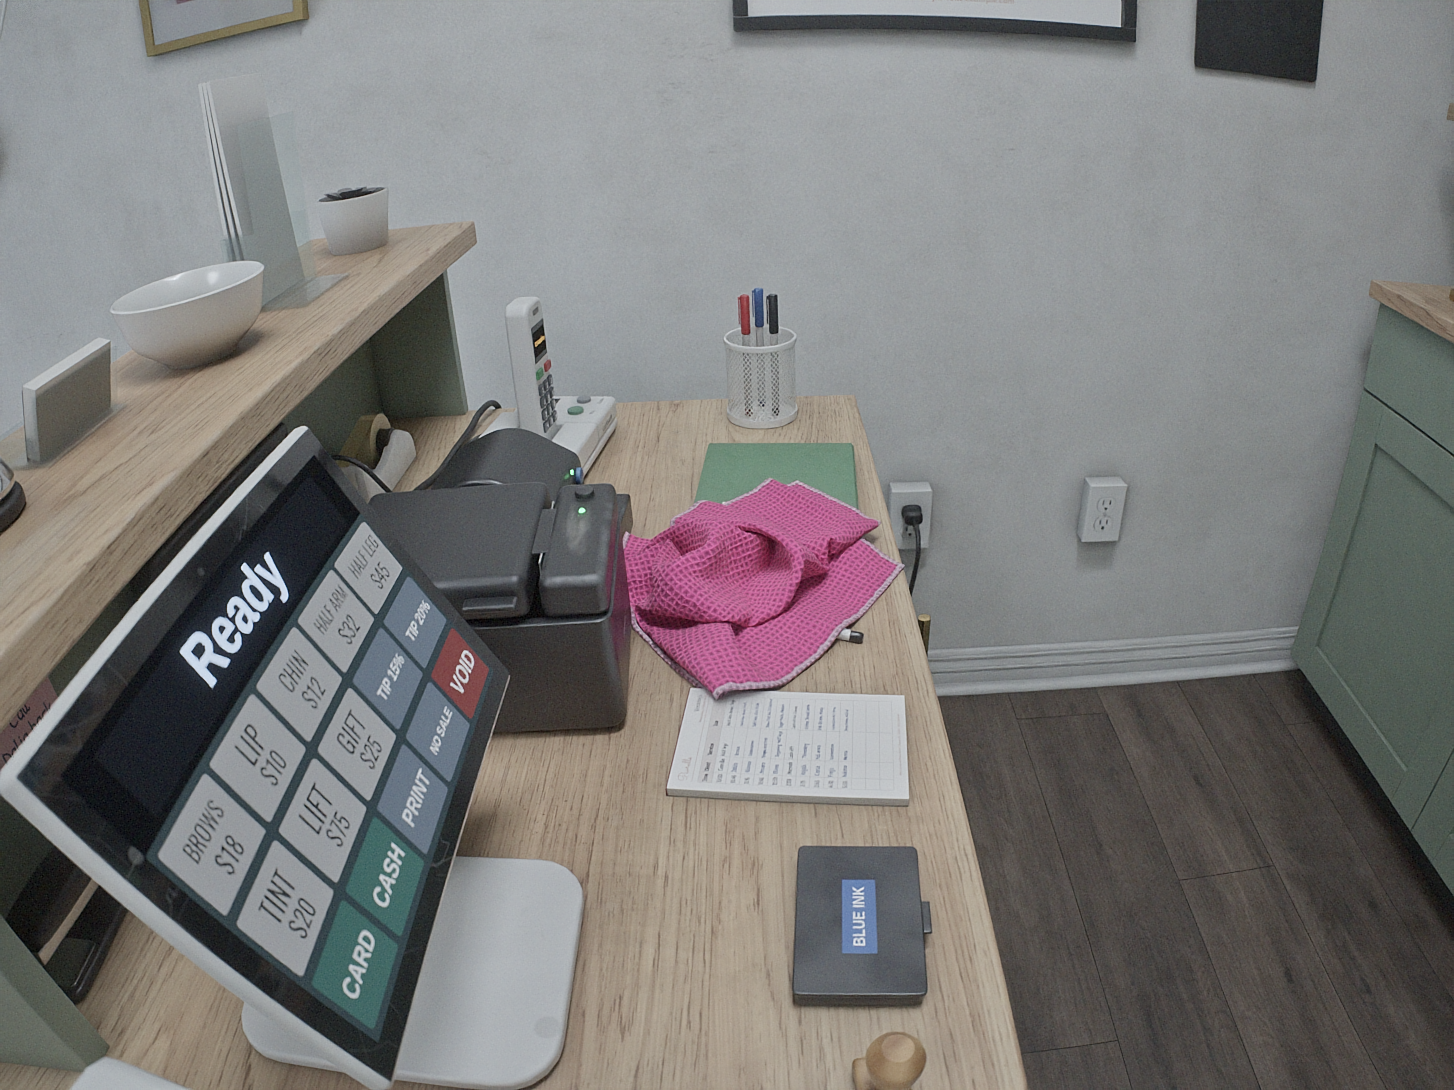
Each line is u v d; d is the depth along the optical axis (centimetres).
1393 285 128.0
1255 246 137.4
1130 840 142.6
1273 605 172.2
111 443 51.1
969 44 124.4
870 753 59.1
